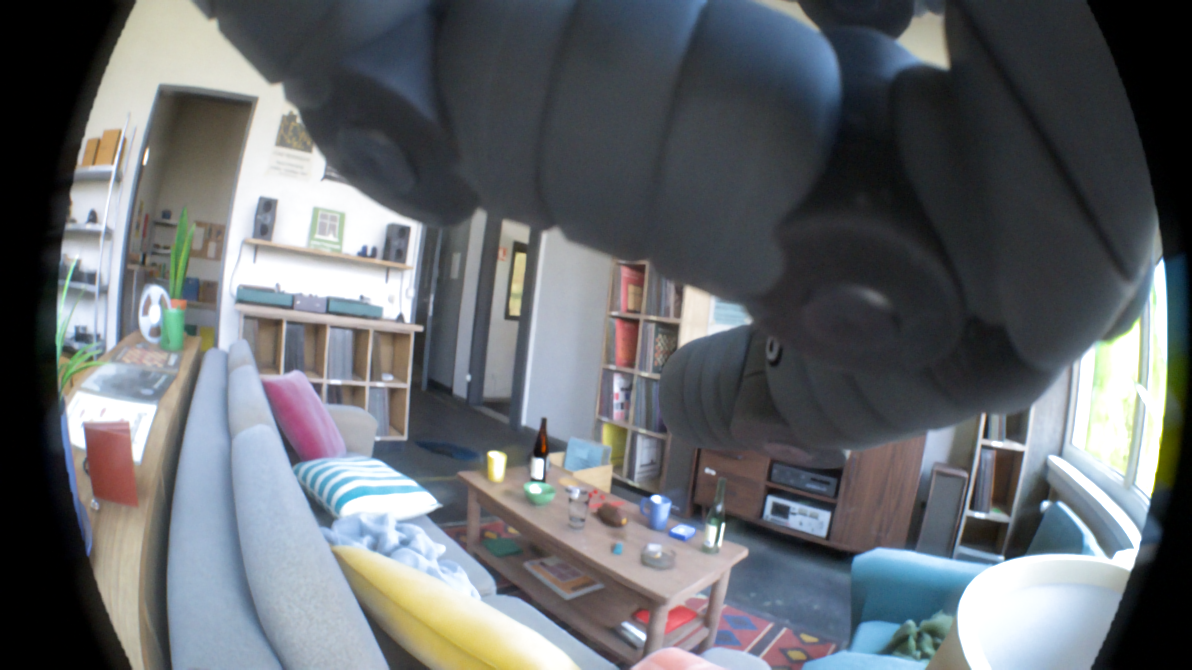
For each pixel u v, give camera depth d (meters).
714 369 0.064
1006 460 1.985
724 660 0.693
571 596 1.637
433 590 0.550
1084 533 0.437
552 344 4.753
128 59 1.080
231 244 2.537
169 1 1.317
